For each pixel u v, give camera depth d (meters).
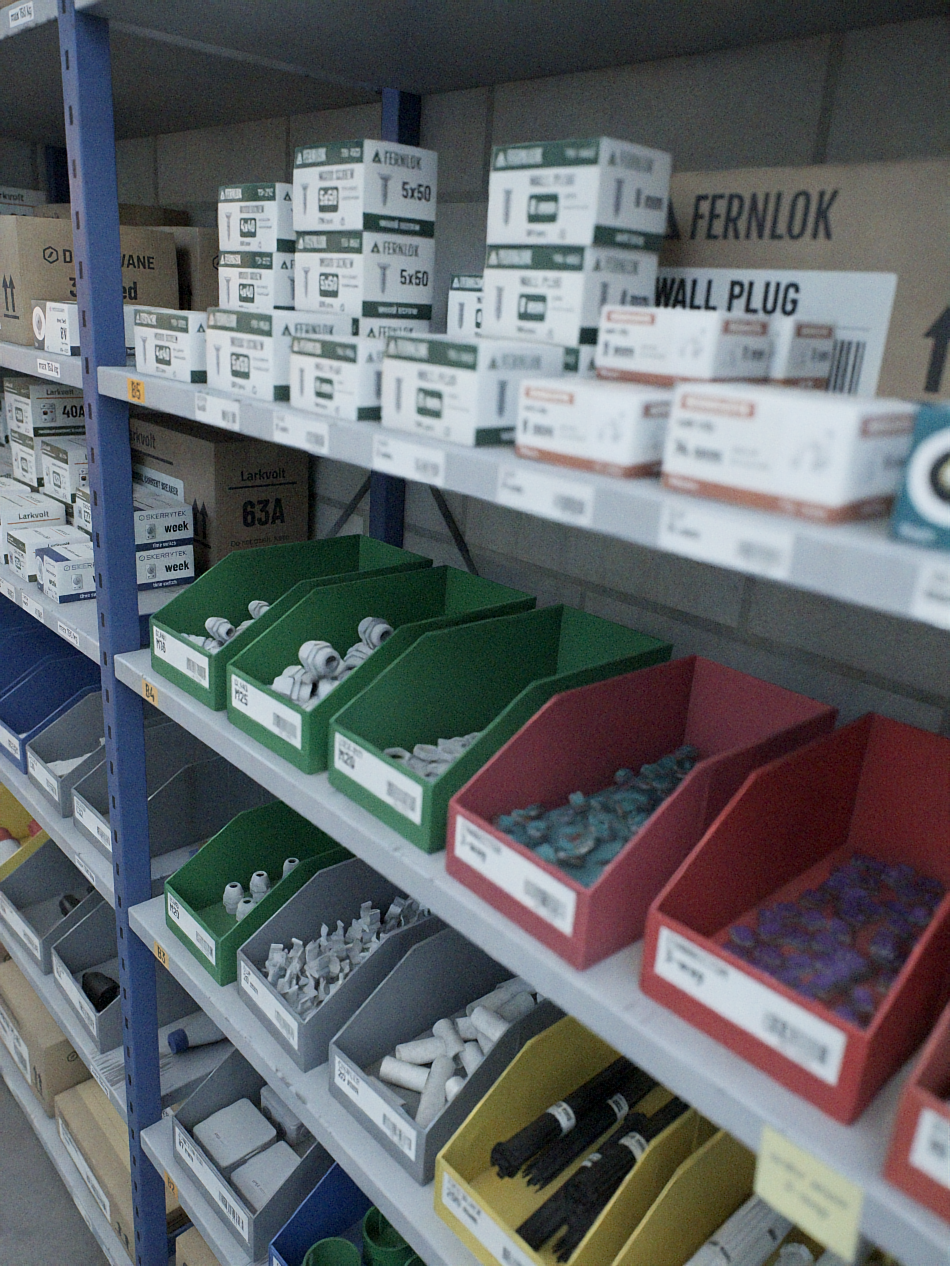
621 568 1.149
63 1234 1.784
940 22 0.803
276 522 1.547
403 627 0.945
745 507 0.528
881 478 0.513
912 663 0.911
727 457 0.530
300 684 0.982
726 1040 0.609
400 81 1.174
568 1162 0.929
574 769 0.846
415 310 0.935
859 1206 0.524
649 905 0.705
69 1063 1.869
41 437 1.628
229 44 1.050
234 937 1.146
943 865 0.792
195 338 0.950
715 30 0.876
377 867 0.821
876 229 0.706
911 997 0.575
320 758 0.919
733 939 0.705
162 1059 1.540
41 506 1.517
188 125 1.626
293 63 1.118
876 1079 0.570
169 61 1.153
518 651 1.023
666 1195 0.790
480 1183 0.916
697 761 0.940
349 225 0.884
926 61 0.815
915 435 0.451
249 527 1.517
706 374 0.622
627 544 1.137
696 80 0.972
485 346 0.655
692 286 0.825
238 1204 1.227
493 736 0.810
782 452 0.506
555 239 0.713
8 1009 1.958
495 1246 0.825
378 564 1.272
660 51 0.959
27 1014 1.903
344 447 0.753
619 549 1.147
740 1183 0.896
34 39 1.092
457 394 0.676
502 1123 0.927
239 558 1.175
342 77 1.214
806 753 0.736
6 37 1.095
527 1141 0.880
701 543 0.526
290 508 1.558
